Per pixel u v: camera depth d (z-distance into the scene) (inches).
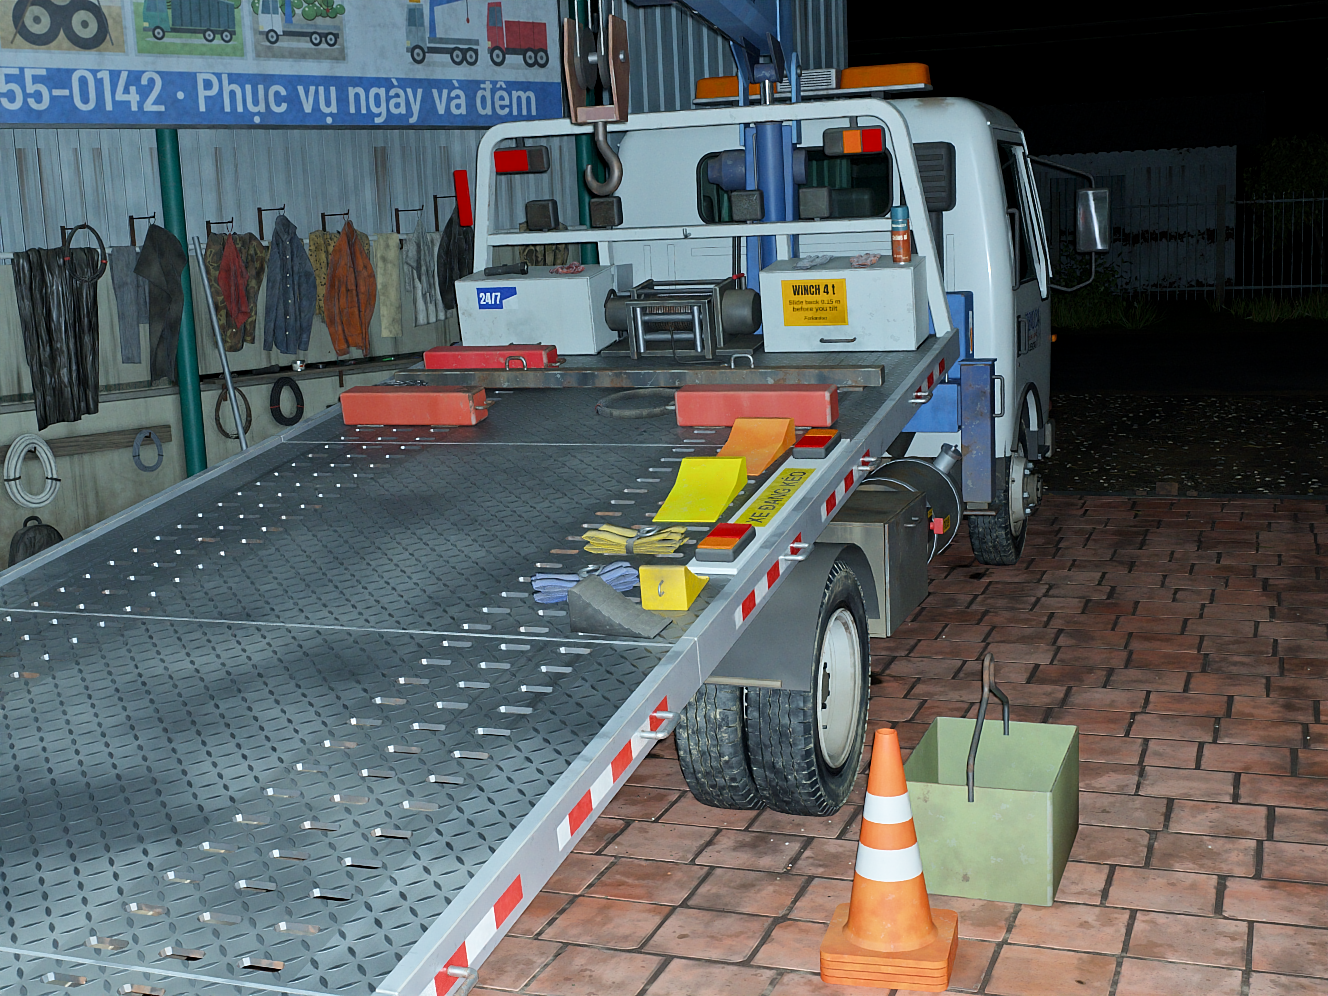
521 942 160.93
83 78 323.30
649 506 175.77
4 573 171.07
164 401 347.51
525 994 150.29
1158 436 478.40
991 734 185.20
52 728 133.59
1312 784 194.30
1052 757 183.22
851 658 196.52
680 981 151.32
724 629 143.88
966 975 150.11
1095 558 320.40
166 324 338.08
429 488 189.93
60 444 332.05
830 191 240.44
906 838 149.67
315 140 370.18
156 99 334.00
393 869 106.68
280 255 353.01
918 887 150.31
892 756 149.24
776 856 179.68
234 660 144.21
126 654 147.99
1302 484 391.20
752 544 159.11
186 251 343.33
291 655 144.12
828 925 161.83
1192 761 203.92
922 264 236.31
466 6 383.41
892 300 232.44
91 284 330.48
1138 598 287.32
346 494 190.69
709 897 169.72
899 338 233.77
